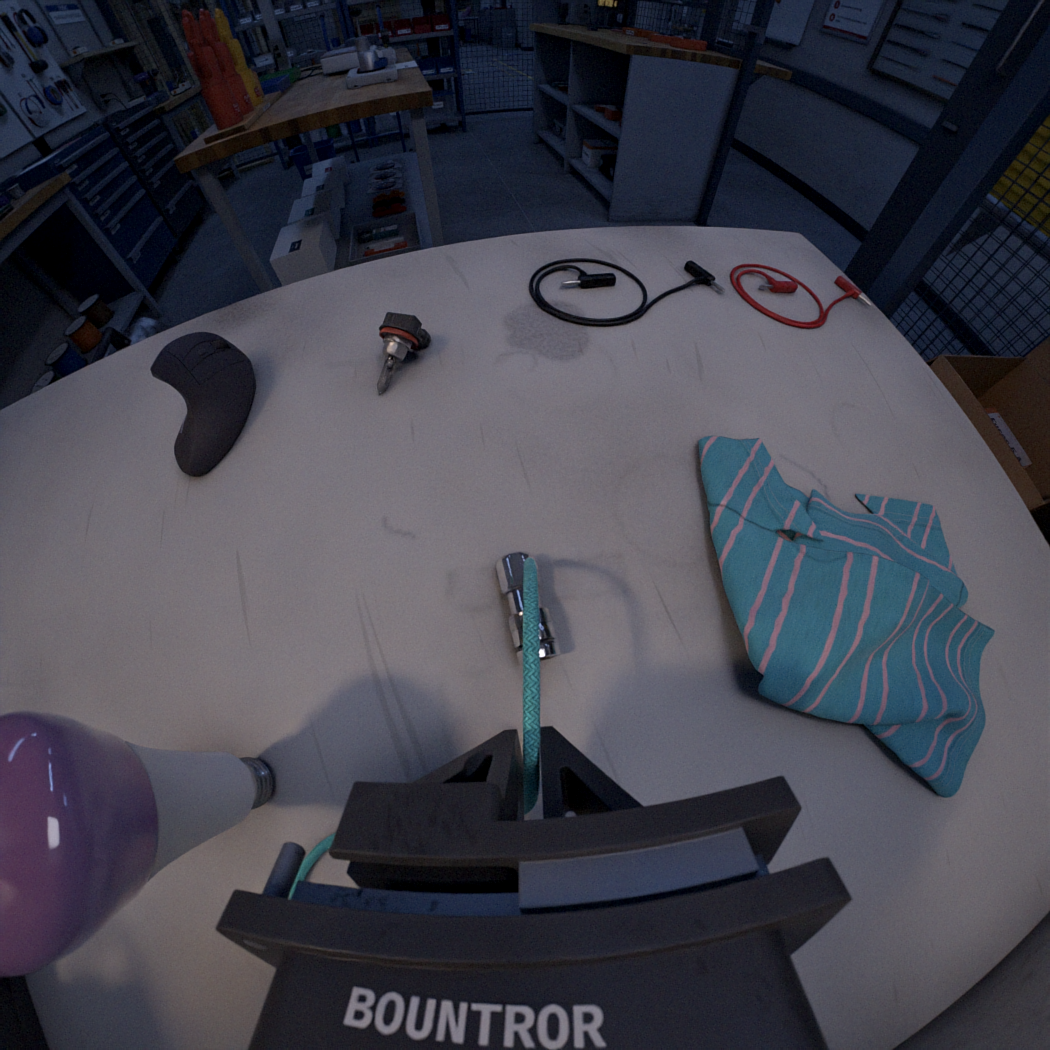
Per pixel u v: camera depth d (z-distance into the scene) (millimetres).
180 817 91
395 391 264
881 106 1574
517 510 226
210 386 221
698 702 182
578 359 276
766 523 215
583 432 248
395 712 180
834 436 253
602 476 235
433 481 234
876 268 1107
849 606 166
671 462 240
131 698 173
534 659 112
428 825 61
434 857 55
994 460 251
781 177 2635
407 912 51
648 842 55
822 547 196
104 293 1600
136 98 1519
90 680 175
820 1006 110
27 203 846
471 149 2655
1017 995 86
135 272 1615
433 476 235
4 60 824
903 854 139
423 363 275
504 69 4900
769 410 260
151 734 166
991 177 208
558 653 179
